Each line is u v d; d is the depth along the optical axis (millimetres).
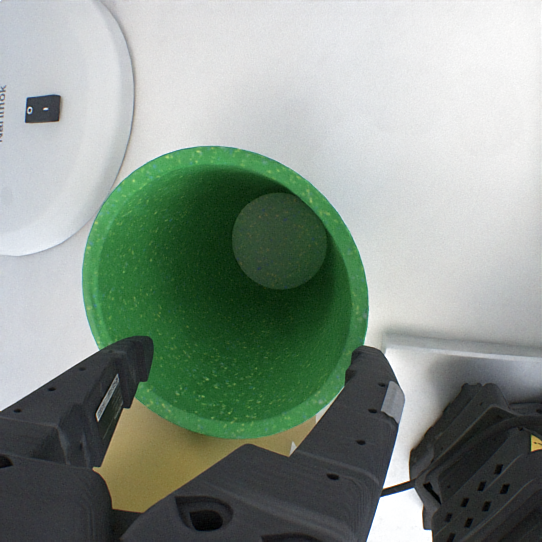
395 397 83
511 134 186
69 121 207
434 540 125
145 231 147
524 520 100
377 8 186
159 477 120
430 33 184
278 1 195
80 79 201
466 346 205
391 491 167
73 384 85
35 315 269
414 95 193
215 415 136
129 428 144
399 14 185
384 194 207
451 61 185
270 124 211
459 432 163
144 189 124
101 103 204
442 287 210
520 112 182
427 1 180
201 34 207
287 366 153
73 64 200
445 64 186
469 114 189
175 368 150
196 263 190
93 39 197
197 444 141
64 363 272
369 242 213
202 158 115
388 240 211
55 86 204
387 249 212
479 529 107
